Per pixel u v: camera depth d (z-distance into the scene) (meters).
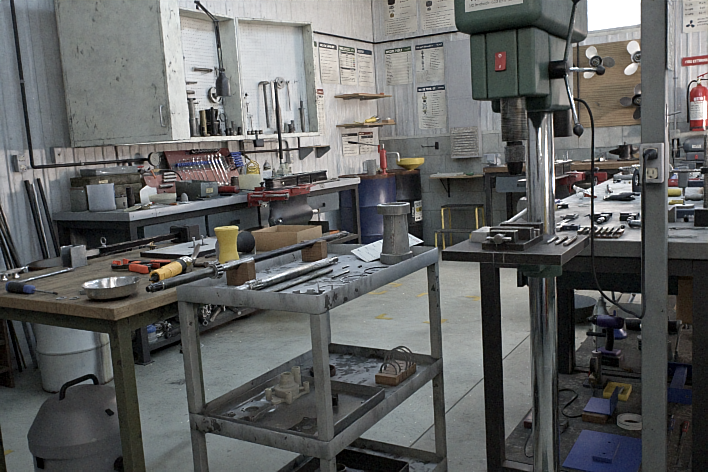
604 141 6.530
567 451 2.287
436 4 7.192
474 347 3.909
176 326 4.399
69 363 3.540
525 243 1.531
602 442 2.289
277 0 6.130
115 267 2.198
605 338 3.310
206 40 5.302
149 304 1.767
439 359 2.109
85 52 3.901
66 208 4.306
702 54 6.005
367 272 1.911
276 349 4.105
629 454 2.227
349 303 5.158
